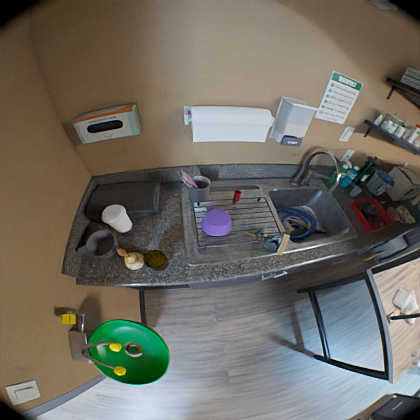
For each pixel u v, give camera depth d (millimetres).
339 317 1160
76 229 586
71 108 421
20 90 194
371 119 593
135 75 386
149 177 839
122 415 421
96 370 354
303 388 704
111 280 551
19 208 308
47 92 314
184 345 1034
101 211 660
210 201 824
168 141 683
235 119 515
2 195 242
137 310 1067
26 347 160
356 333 1017
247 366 918
